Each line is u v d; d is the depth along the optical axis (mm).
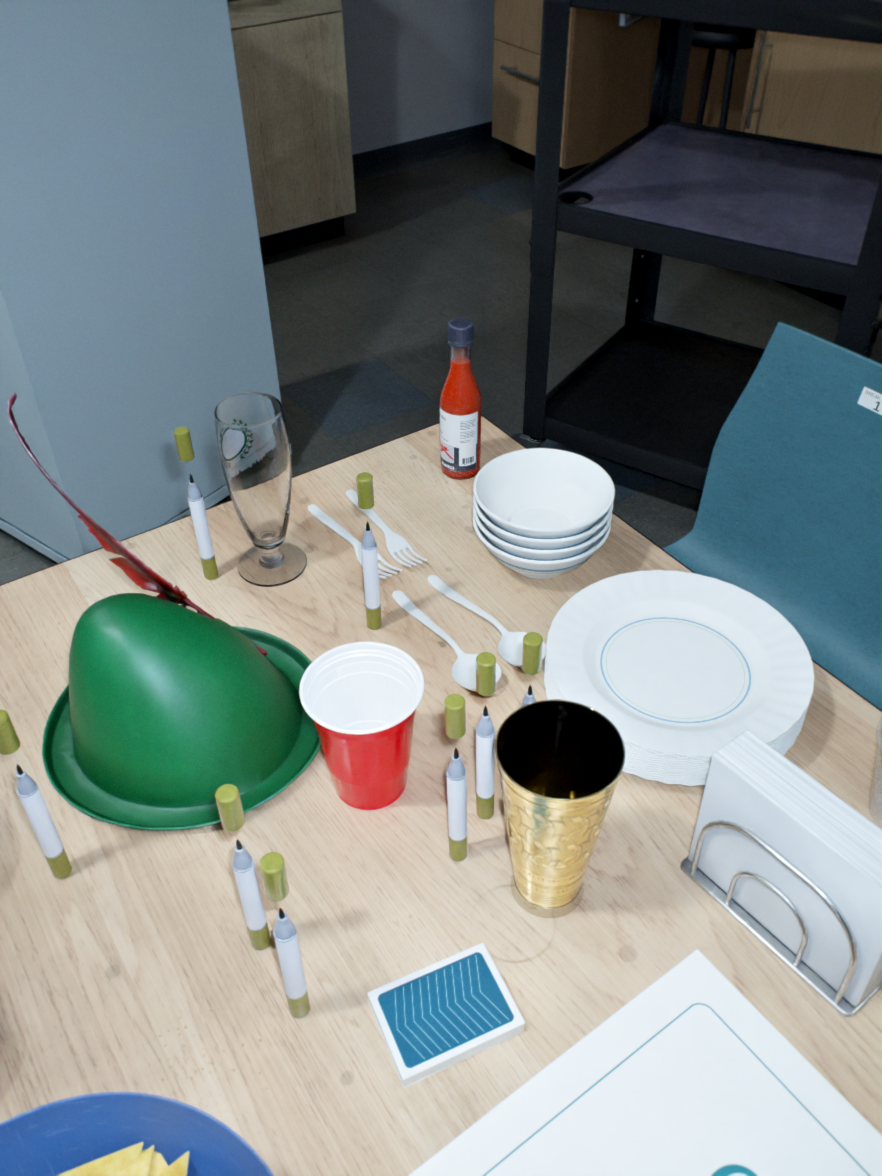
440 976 716
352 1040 696
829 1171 565
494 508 1046
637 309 2649
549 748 734
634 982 723
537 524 1052
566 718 717
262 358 2270
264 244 3437
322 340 3012
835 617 1355
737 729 833
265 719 860
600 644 923
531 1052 687
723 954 737
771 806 684
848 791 843
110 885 790
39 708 930
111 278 1876
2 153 1629
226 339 2162
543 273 2076
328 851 808
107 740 826
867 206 1951
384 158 3988
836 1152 572
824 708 911
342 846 811
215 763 830
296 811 838
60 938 757
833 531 1339
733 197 2002
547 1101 593
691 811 830
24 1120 584
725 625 935
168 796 831
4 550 2292
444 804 840
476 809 827
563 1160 570
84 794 850
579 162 3755
